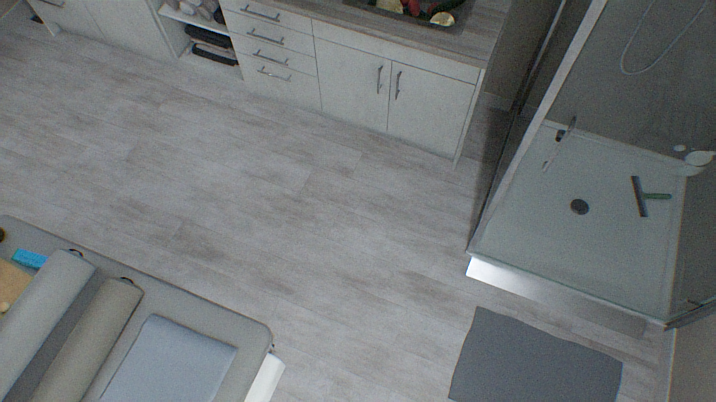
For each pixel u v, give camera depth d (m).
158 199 2.719
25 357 1.593
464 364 2.288
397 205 2.684
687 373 2.058
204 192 2.736
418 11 2.257
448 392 2.242
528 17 2.383
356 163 2.812
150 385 1.621
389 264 2.528
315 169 2.796
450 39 2.025
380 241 2.588
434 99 2.333
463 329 2.371
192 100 3.036
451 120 2.414
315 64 2.463
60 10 2.992
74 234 2.627
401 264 2.527
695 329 2.115
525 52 2.563
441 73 2.171
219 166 2.813
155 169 2.809
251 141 2.890
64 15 3.023
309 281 2.491
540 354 2.308
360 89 2.490
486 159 2.814
